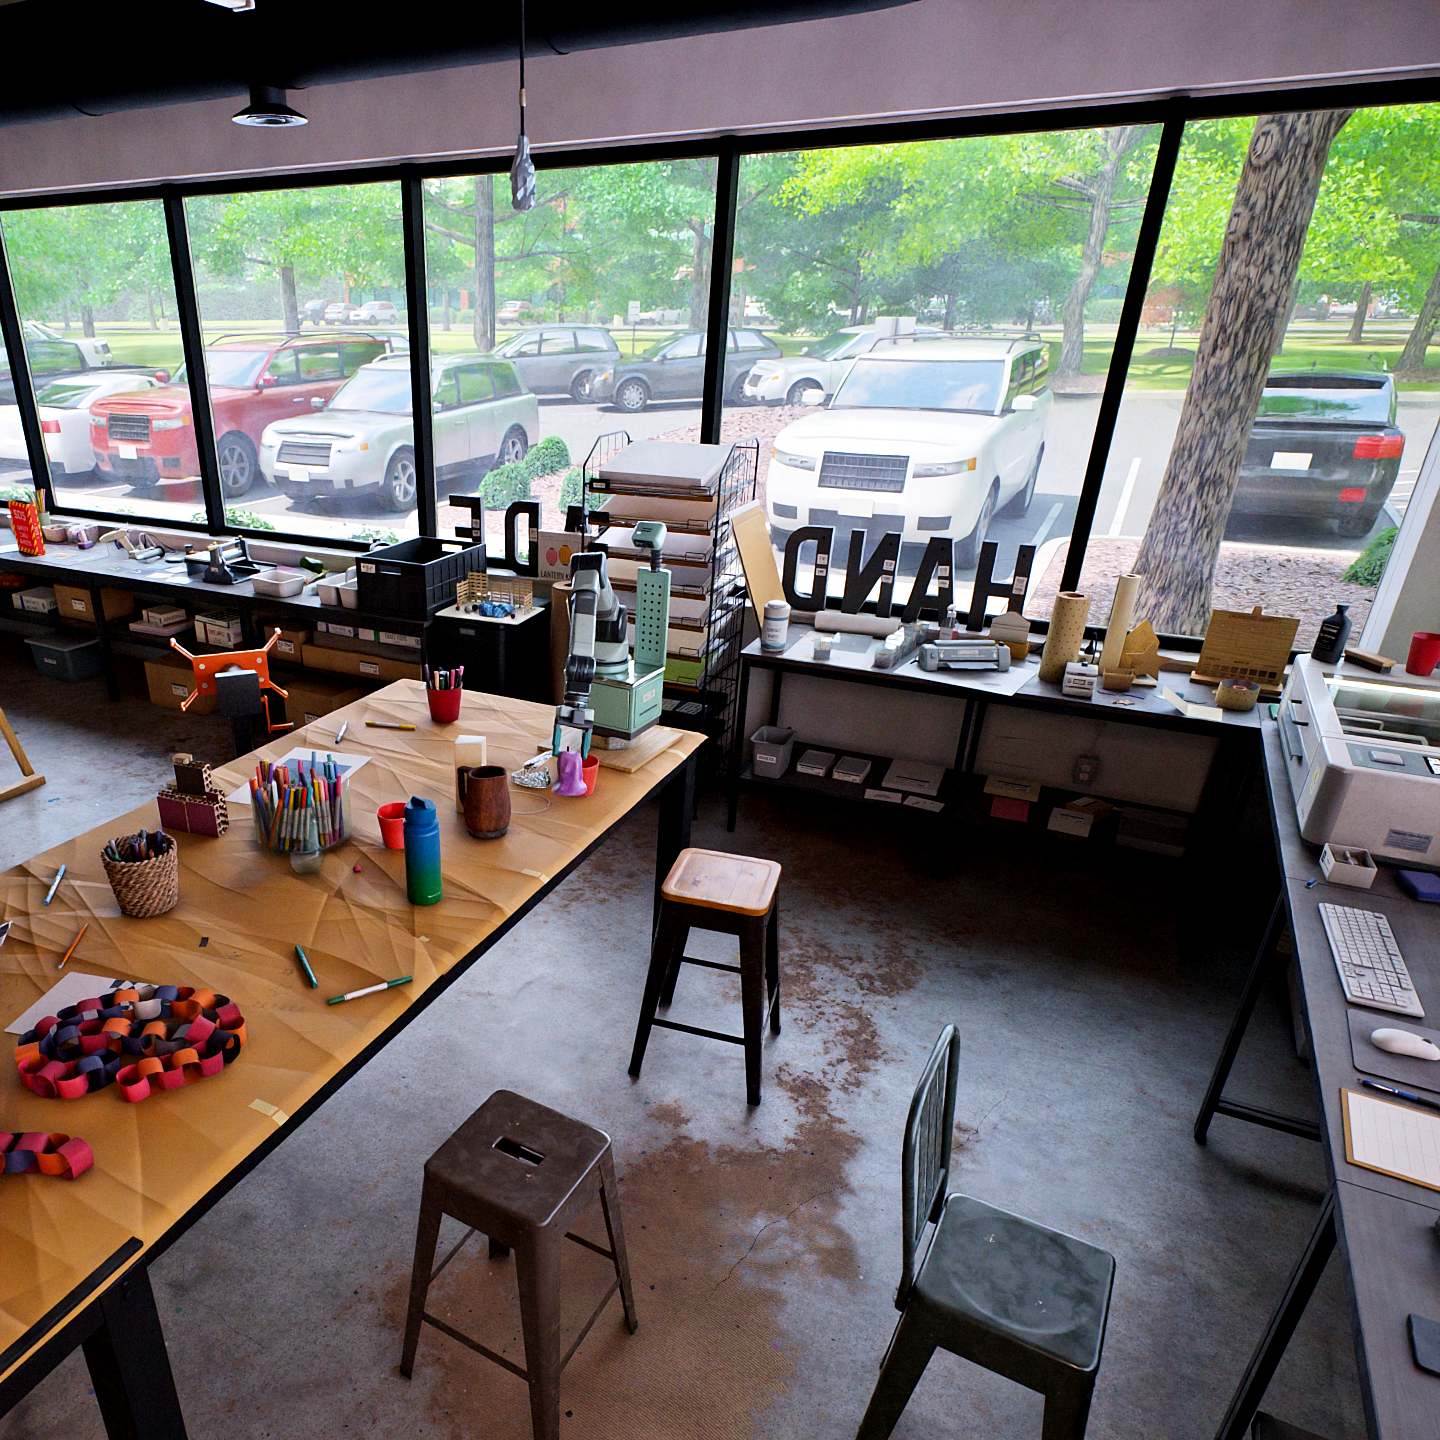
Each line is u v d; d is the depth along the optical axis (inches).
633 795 121.30
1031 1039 136.99
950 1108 79.39
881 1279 103.63
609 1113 125.24
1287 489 414.39
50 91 183.79
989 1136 121.19
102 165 230.69
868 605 190.19
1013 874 176.32
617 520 180.17
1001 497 421.71
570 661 108.08
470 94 185.17
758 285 1512.72
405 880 103.61
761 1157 118.56
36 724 244.48
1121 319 153.45
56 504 291.00
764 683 201.13
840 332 871.94
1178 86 138.99
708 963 138.58
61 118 192.44
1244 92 138.94
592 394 938.06
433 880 98.20
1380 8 127.26
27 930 95.92
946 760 189.51
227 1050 79.95
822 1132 122.03
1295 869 107.57
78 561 252.88
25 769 211.78
